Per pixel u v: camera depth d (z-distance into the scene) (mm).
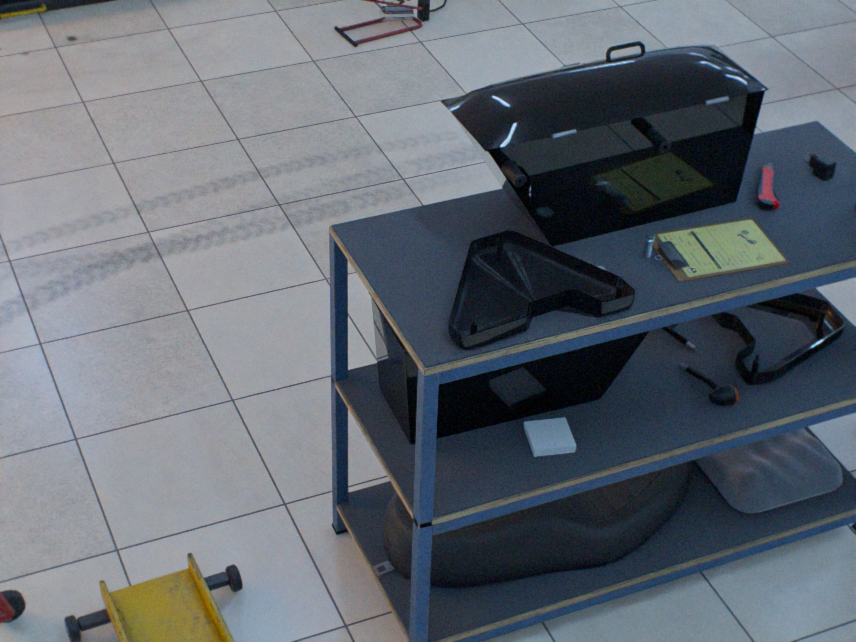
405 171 4899
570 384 3268
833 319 3548
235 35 5584
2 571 3525
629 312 2932
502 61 5485
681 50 3108
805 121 5211
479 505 3073
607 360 3266
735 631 3443
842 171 3347
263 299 4354
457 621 3314
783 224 3180
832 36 5702
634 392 3352
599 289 2981
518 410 3257
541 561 3382
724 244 3110
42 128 5045
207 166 4891
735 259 3071
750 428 3276
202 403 3999
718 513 3592
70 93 5227
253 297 4360
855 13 5859
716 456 3643
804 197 3262
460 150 5007
